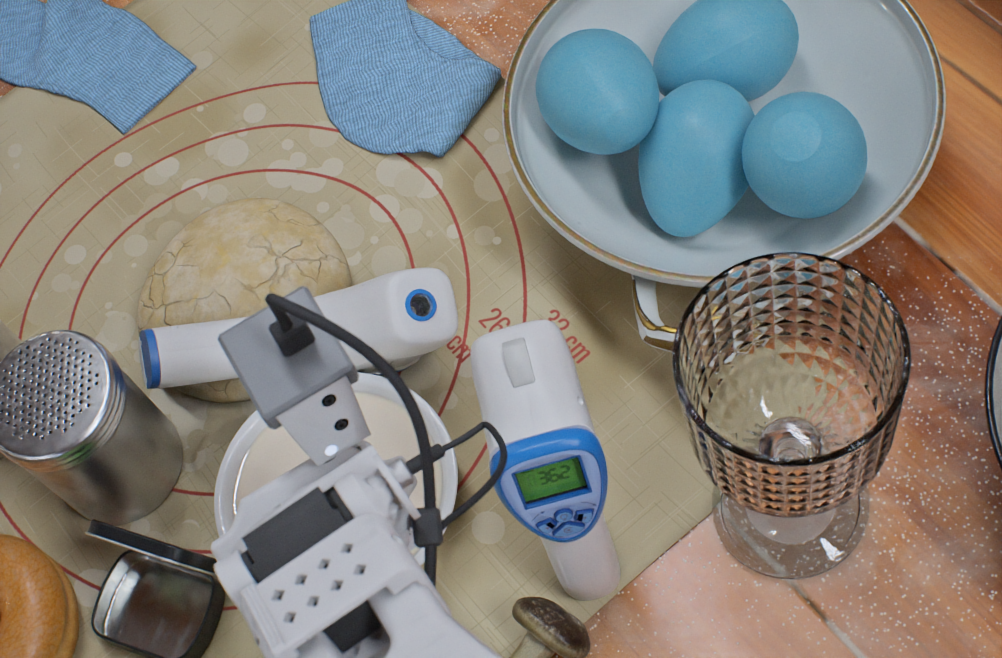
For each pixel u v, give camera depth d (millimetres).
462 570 689
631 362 724
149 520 732
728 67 720
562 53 701
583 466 569
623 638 661
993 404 595
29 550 696
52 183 849
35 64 886
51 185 849
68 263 817
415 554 670
